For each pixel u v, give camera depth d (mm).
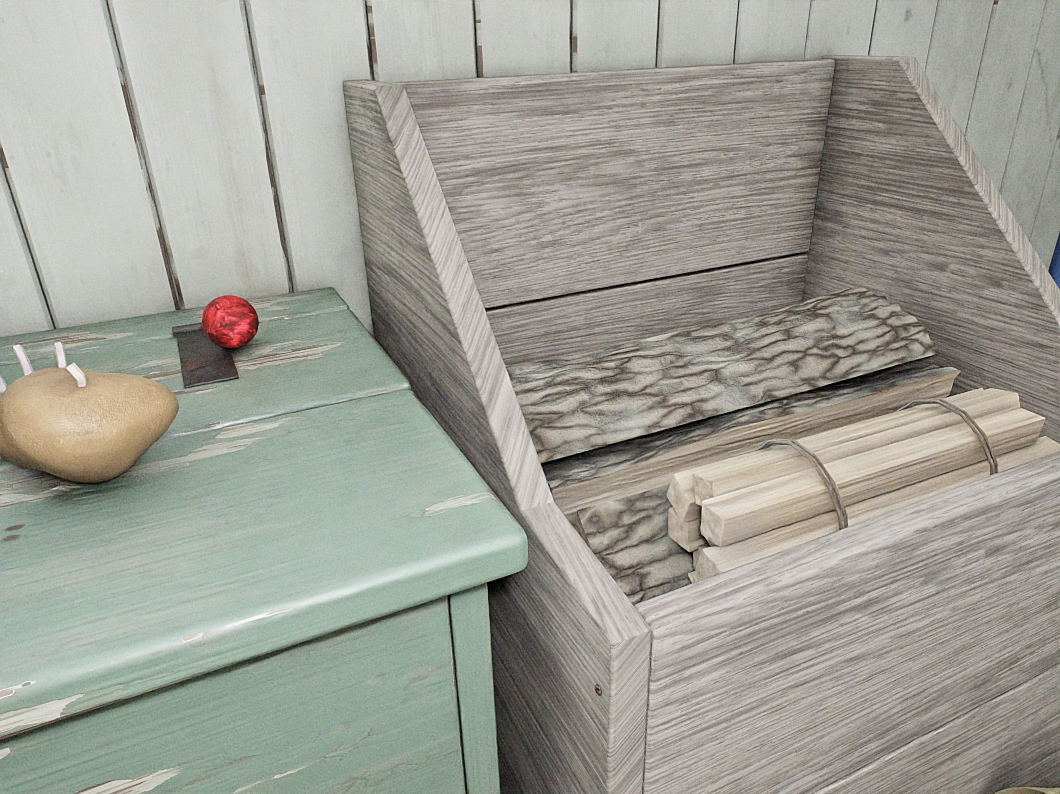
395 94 511
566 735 430
